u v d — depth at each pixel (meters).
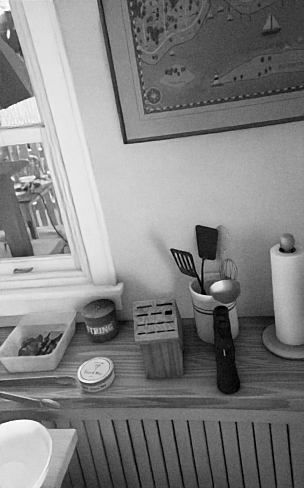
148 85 1.157
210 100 1.148
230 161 1.223
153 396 1.168
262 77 1.108
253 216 1.280
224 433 1.210
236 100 1.139
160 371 1.215
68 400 1.218
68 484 1.390
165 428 1.238
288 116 1.137
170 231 1.341
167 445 1.262
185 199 1.290
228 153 1.215
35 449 0.975
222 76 1.121
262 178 1.229
